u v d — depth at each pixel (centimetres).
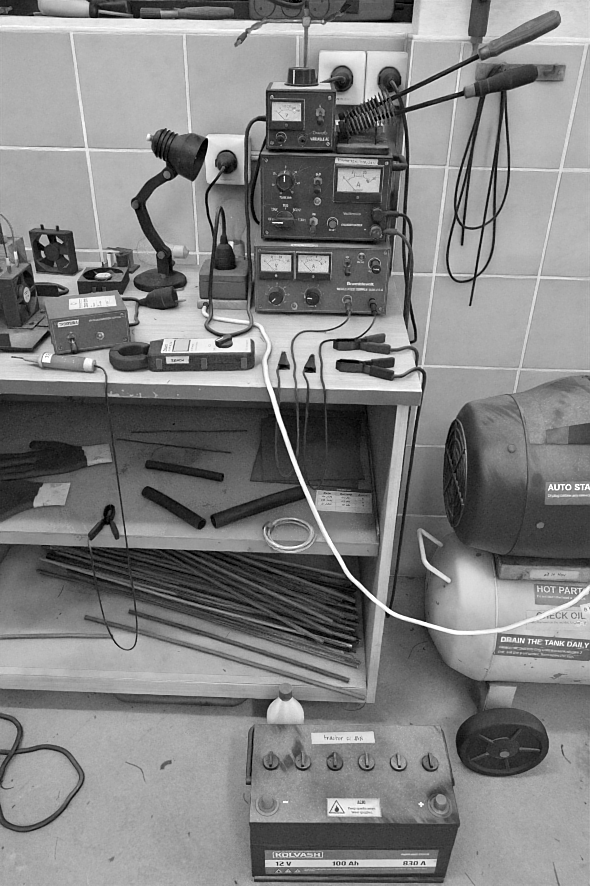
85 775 134.6
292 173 110.1
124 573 157.5
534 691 152.5
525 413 112.4
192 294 129.8
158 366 102.0
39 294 124.3
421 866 116.8
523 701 150.2
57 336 104.9
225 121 134.8
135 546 123.8
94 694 150.2
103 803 130.0
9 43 129.0
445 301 142.1
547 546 113.2
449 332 145.7
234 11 135.0
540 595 123.4
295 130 107.6
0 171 141.2
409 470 114.9
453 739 142.3
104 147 138.0
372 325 112.5
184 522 125.6
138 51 128.9
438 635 132.3
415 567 180.6
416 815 110.8
